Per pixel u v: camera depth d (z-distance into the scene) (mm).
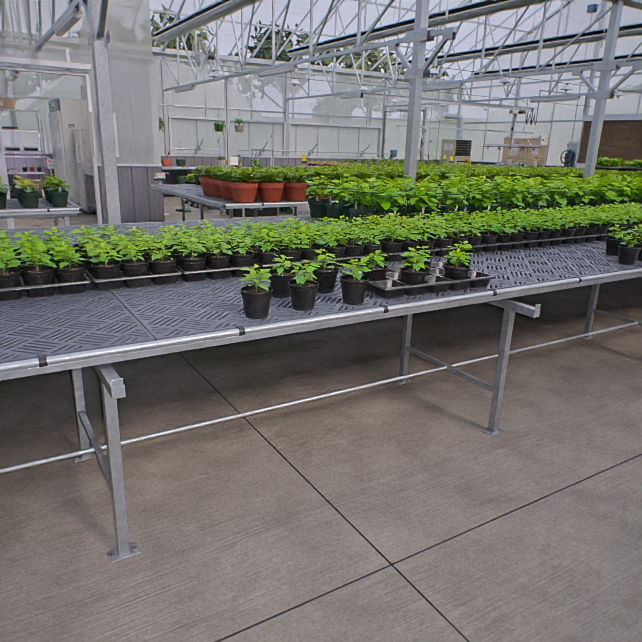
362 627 1664
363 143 17043
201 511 2162
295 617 1692
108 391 1639
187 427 2322
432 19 9868
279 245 2880
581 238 3824
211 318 1973
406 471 2470
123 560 1899
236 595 1767
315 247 2835
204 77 14029
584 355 3946
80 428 2442
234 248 2752
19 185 4777
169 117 13811
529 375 3566
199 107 13500
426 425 2884
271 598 1760
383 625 1673
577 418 3010
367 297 2307
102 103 4609
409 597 1780
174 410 2962
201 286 2401
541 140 13090
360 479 2401
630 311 5081
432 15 9907
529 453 2648
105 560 1897
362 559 1937
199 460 2507
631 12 13506
